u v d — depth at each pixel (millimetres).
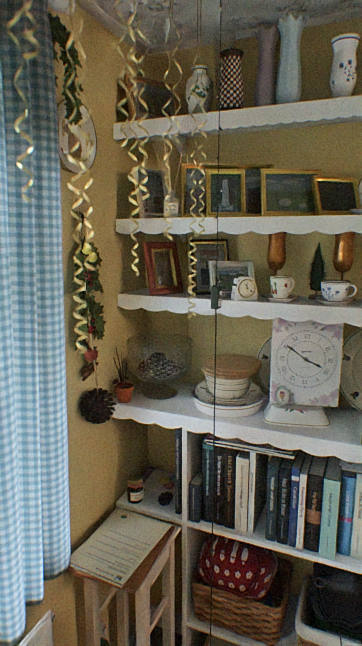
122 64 1485
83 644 1530
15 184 930
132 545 1398
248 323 1618
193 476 1557
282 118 1245
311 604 1534
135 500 1613
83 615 1516
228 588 1514
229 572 1516
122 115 1509
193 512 1516
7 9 867
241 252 1583
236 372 1412
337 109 1186
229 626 1574
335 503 1312
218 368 1431
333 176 1421
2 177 863
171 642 1576
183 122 1359
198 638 1754
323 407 1506
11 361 932
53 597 1352
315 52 1381
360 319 1255
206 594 1694
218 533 1484
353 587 1414
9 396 933
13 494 970
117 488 1669
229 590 1519
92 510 1519
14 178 928
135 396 1607
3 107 863
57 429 1132
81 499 1453
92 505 1517
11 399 940
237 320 1633
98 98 1375
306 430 1327
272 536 1424
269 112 1256
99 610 1486
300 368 1381
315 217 1256
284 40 1253
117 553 1363
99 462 1538
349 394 1464
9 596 993
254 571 1497
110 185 1473
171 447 1842
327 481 1310
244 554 1529
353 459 1240
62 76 1214
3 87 895
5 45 880
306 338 1361
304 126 1415
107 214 1469
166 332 1758
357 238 1425
